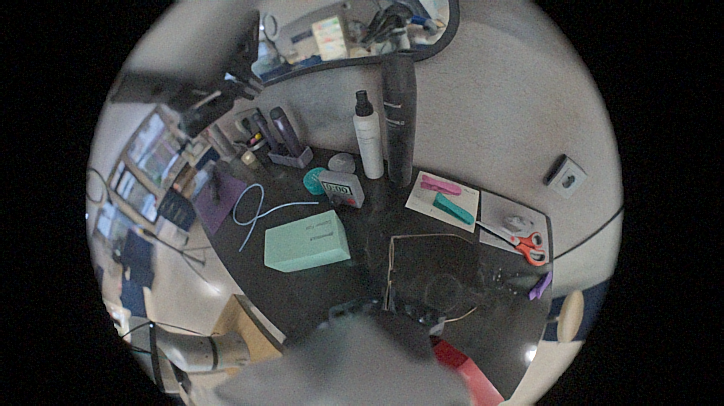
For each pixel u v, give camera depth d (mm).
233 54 63
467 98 180
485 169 263
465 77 154
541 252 160
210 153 1184
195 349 146
